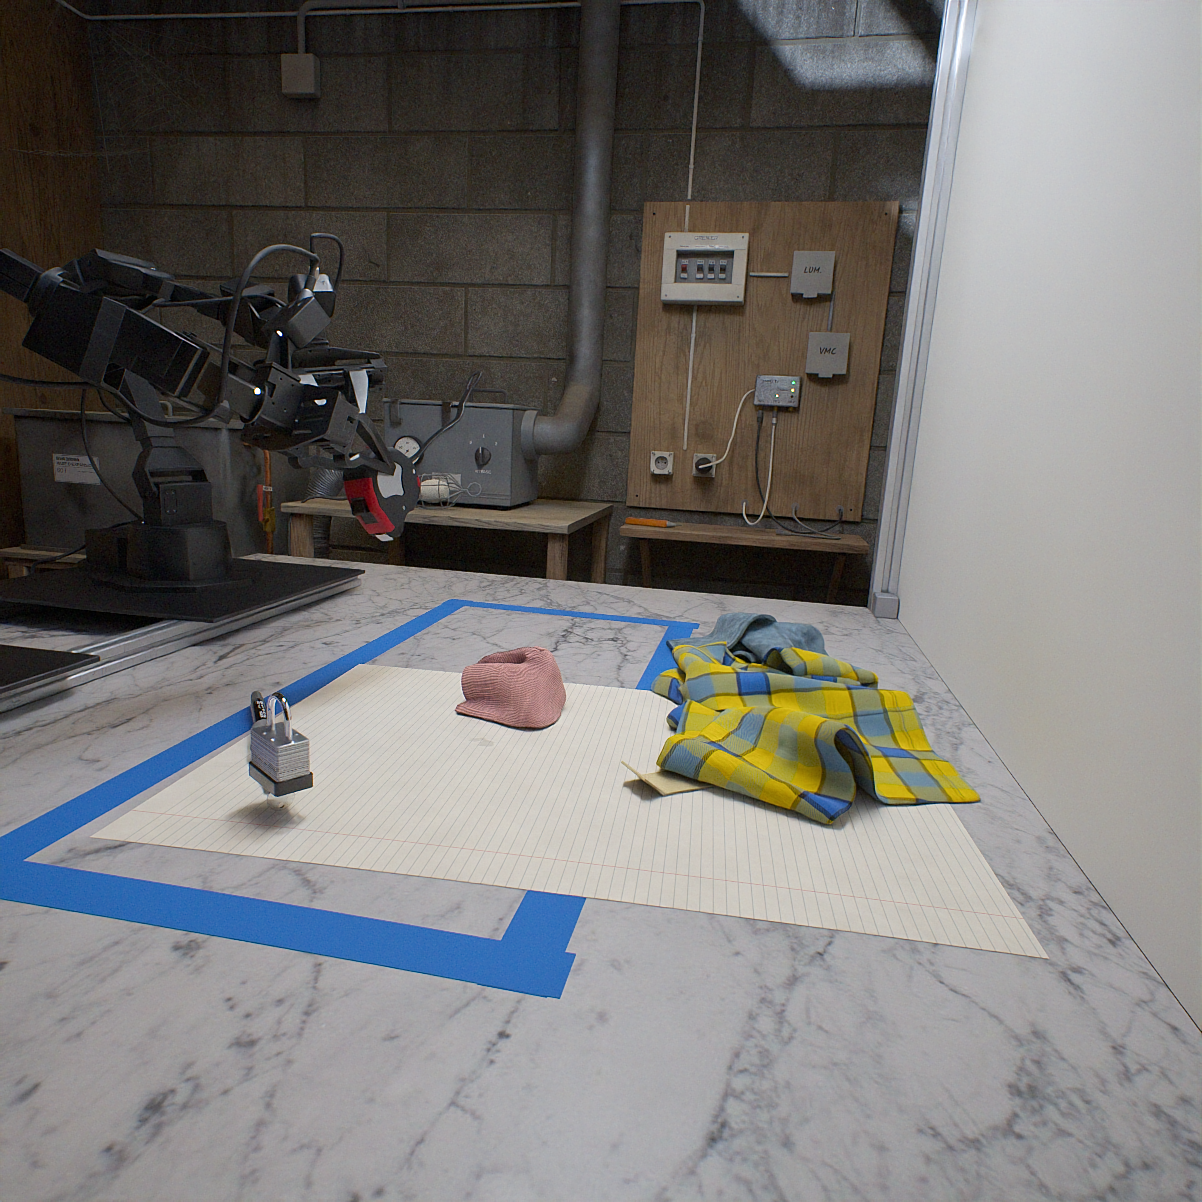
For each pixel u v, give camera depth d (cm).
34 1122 33.1
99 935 44.6
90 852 52.7
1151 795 48.5
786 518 232.9
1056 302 73.0
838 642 117.7
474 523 186.6
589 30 206.6
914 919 49.9
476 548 252.1
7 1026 38.0
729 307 223.2
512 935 46.2
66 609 113.5
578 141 212.9
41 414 208.3
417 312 242.1
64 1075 35.4
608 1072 36.9
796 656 89.8
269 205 244.7
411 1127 33.6
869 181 213.2
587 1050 38.1
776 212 216.7
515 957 44.3
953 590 99.9
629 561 243.8
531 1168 32.0
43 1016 38.7
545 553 248.7
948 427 111.2
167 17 238.9
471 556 253.3
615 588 149.1
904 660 109.7
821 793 63.9
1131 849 50.3
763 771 64.5
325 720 77.1
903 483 135.1
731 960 45.1
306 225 243.6
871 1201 31.5
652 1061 37.6
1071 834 59.2
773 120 214.7
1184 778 45.1
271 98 238.7
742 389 226.5
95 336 65.4
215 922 46.1
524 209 231.1
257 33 236.0
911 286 129.5
